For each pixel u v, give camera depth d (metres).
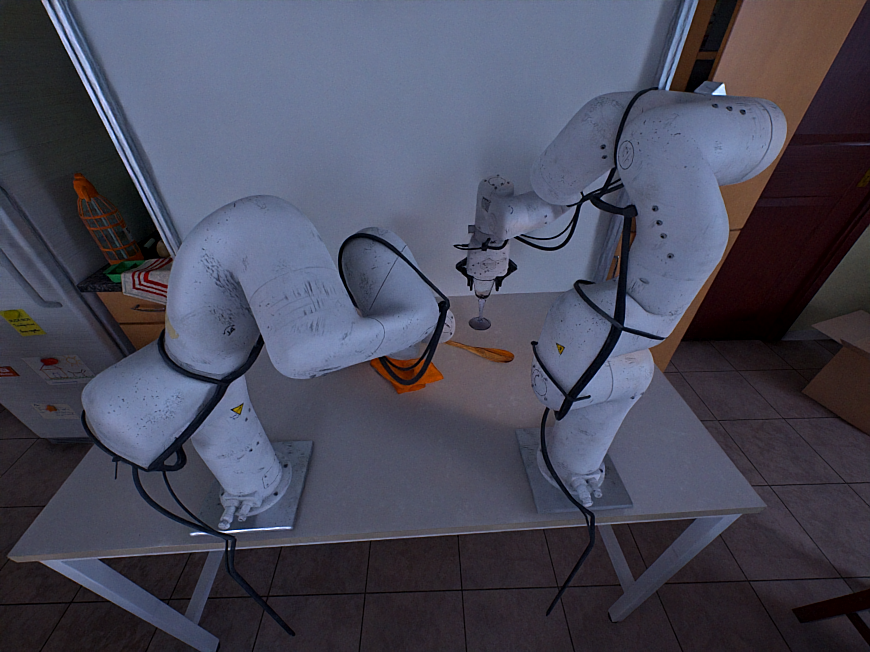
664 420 0.794
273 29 0.758
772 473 1.538
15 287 1.146
